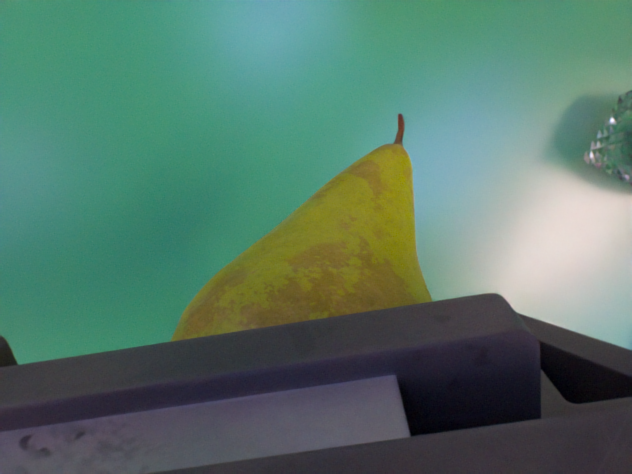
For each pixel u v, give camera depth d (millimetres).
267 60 362
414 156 358
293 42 359
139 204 382
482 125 351
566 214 351
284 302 83
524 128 349
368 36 354
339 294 84
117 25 371
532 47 343
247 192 372
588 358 75
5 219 394
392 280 93
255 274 88
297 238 98
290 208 370
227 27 363
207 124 371
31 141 386
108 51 374
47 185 388
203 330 85
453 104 352
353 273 89
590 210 349
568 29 340
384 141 359
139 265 386
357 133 360
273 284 86
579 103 344
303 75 361
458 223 359
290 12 358
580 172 347
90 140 381
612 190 346
